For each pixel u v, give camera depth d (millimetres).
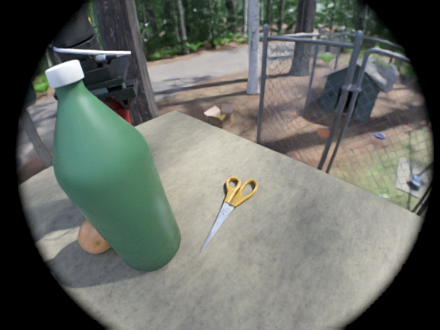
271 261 294
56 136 152
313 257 293
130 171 180
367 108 2657
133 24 1584
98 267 288
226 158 522
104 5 1329
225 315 234
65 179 155
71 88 143
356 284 249
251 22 3223
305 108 3004
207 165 500
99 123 161
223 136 620
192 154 544
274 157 516
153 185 220
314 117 2987
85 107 153
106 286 263
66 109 145
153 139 624
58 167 155
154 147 583
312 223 346
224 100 3756
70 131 148
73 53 194
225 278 276
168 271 286
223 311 239
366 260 277
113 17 1419
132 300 249
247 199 396
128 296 253
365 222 336
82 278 269
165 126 697
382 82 2578
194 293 259
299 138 2488
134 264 264
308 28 4423
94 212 179
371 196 386
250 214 370
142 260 255
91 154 156
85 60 208
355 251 293
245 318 230
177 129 673
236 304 246
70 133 148
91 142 155
